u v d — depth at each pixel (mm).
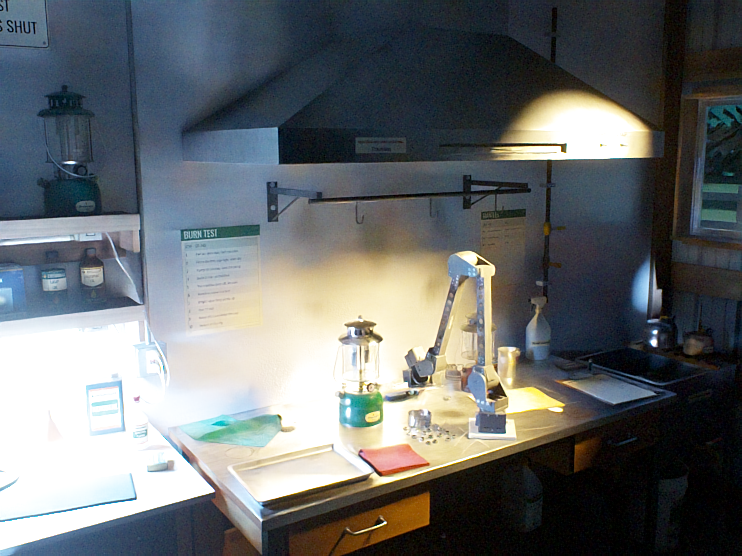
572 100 2401
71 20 2124
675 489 3256
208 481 2358
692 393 3114
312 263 2676
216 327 2503
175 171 2352
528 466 3426
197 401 2505
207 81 2368
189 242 2409
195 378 2489
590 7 3271
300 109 1829
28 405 2207
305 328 2698
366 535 2046
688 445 3154
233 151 2007
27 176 2118
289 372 2687
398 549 2747
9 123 2073
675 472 3450
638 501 3307
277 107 1988
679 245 3810
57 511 1700
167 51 2286
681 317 3842
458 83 2168
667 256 3791
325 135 1842
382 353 2907
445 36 2248
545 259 3289
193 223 2409
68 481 1857
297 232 2624
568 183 3352
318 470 2114
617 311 3674
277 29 2475
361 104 1938
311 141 1823
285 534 1925
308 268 2670
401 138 1969
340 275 2749
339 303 2764
